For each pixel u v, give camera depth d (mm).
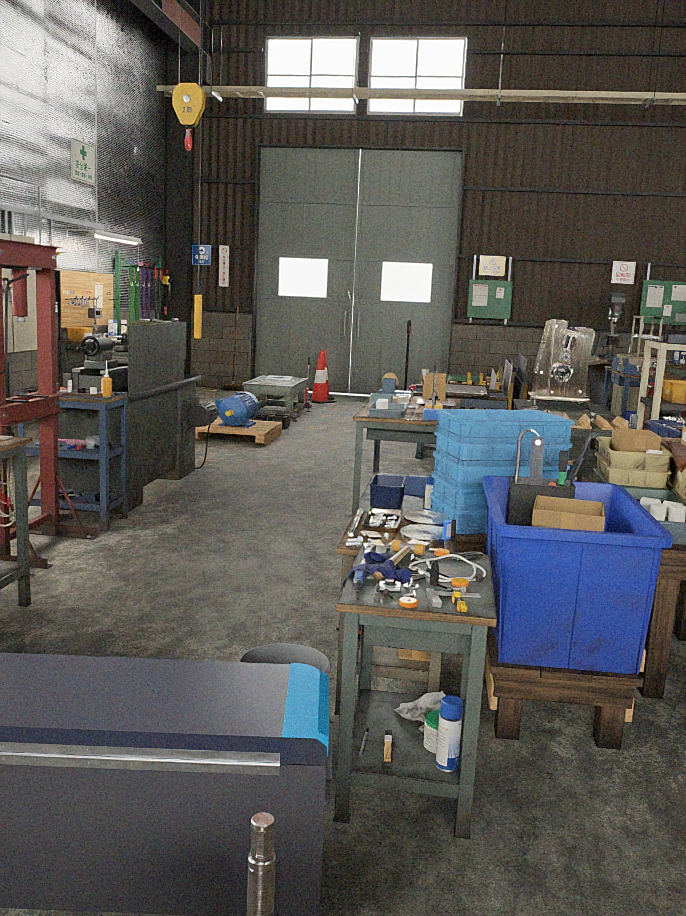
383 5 11701
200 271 12765
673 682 3382
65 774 1917
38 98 8551
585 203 11804
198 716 1979
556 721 3020
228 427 8430
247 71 12115
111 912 1990
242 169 12415
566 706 3138
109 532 5090
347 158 12257
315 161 12325
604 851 2302
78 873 1968
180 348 6267
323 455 7886
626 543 2662
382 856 2241
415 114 11865
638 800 2551
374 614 2227
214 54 12141
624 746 2866
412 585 2354
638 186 11640
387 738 2519
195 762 1906
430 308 12486
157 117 11809
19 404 4350
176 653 3440
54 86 8858
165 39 11835
